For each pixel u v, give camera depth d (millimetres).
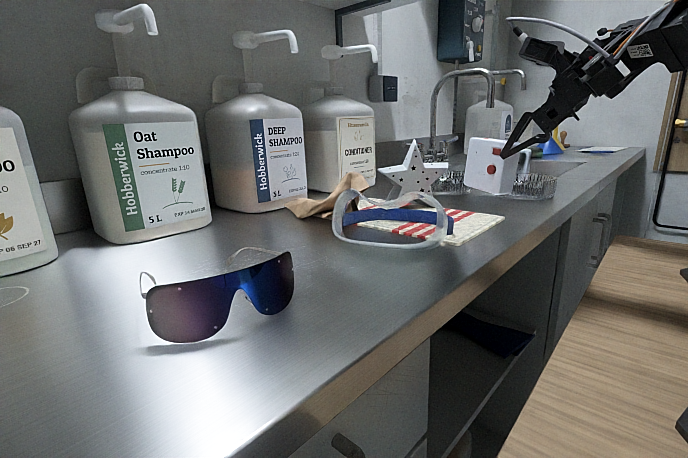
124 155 530
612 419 380
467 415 711
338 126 845
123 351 296
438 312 362
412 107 1381
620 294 634
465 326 980
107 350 298
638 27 461
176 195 591
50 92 611
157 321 296
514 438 363
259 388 248
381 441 374
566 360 473
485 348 911
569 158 1361
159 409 233
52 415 232
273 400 237
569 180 937
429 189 682
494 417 1135
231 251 517
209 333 303
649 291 640
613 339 512
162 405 237
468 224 583
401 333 315
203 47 781
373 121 918
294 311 347
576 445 352
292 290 367
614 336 518
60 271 469
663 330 528
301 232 592
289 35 635
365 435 349
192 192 609
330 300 365
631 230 1757
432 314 353
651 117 1613
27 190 463
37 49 591
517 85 1938
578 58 756
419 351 403
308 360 275
